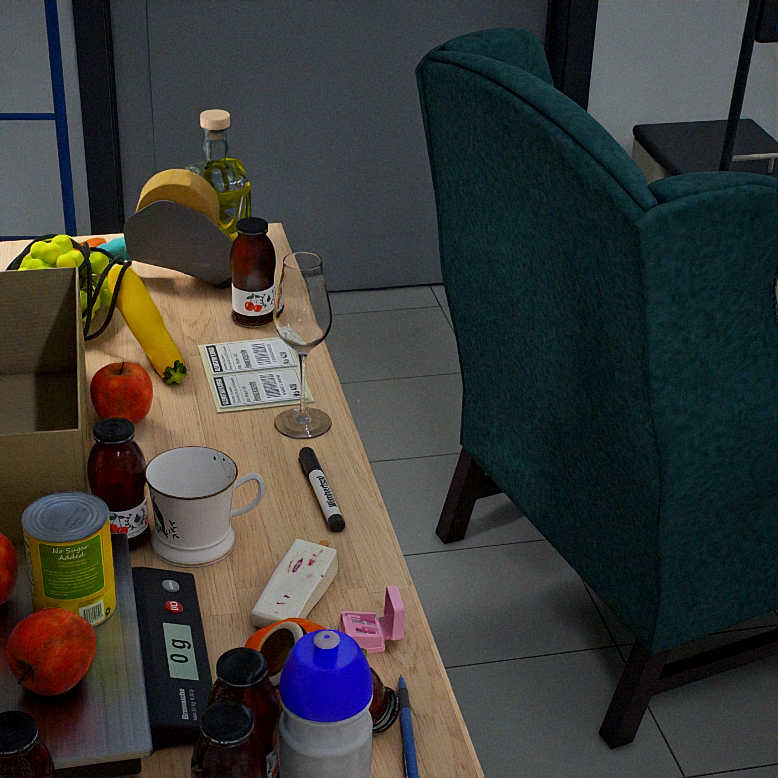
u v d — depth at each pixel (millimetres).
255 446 1696
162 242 1975
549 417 2524
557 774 2477
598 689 2652
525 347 2506
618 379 2222
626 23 3556
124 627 1360
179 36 3450
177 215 1955
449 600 2849
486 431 2822
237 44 3489
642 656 2458
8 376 1803
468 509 2973
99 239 2093
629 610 2470
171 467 1534
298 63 3544
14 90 3324
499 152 2315
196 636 1392
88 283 1889
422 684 1372
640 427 2214
